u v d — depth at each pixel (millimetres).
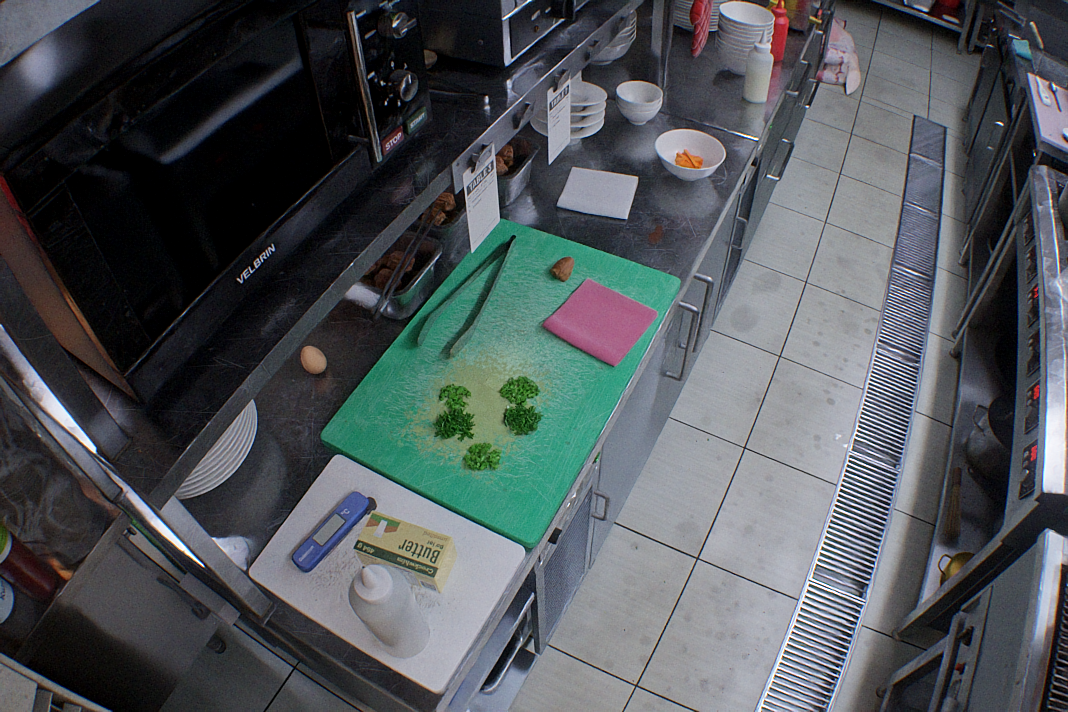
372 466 1109
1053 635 856
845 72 3390
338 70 714
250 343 707
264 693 1678
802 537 1902
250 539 1050
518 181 1477
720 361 2309
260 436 1172
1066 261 1379
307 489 1105
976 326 2125
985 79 2661
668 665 1704
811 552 1871
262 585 991
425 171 873
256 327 721
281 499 1095
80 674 1219
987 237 2462
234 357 696
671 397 1926
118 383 639
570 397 1173
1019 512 1142
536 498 1061
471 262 1381
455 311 1303
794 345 2339
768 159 2161
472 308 1305
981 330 2129
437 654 923
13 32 323
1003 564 1239
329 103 724
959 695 1012
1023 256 1659
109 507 1142
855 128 3192
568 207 1487
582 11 1170
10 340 733
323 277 762
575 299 1294
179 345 657
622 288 1322
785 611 1769
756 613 1774
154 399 667
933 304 2437
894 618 1718
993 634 996
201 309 669
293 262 780
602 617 1799
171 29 533
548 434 1131
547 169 1593
